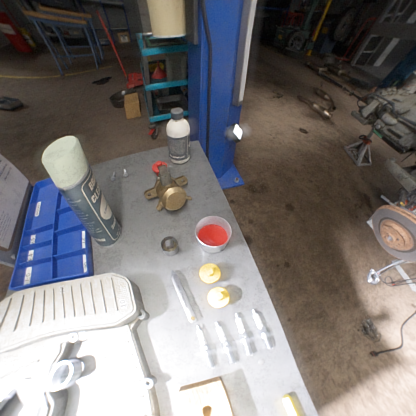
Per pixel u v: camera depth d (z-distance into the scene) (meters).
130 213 0.470
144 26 5.150
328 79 3.577
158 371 0.290
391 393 0.837
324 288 1.164
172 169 0.550
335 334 0.984
